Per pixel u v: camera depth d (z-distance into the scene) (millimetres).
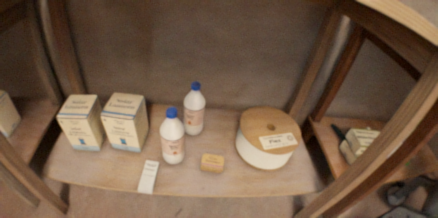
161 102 997
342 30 753
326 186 973
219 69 882
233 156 808
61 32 615
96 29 706
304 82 851
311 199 910
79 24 678
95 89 911
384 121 1159
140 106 692
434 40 164
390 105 1092
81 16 657
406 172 837
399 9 146
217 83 934
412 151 436
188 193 666
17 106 801
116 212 743
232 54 834
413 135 438
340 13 628
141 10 678
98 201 759
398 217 589
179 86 935
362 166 479
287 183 743
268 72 903
